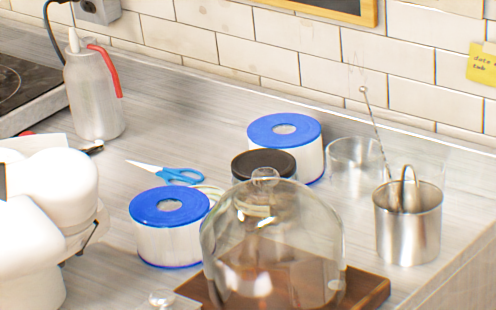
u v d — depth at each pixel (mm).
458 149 1878
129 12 2196
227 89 2116
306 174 1957
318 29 1950
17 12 2396
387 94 1941
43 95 2194
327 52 1966
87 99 2084
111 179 2030
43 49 2364
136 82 2251
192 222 1755
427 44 1836
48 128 2196
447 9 1769
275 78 2069
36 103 2180
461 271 1806
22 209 1278
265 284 1685
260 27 2024
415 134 1918
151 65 2200
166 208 1828
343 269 1702
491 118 1839
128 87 2273
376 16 1854
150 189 1831
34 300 1693
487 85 1810
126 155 2095
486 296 1921
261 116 2102
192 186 1957
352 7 1860
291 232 1859
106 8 2164
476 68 1796
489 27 1751
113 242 1870
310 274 1698
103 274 1798
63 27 2332
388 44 1881
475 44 1773
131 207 1792
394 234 1727
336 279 1683
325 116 2011
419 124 1932
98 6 2161
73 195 1298
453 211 1873
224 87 2117
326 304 1635
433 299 1761
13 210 1274
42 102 2190
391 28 1860
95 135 2128
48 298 1708
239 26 2052
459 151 1879
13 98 2183
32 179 1301
